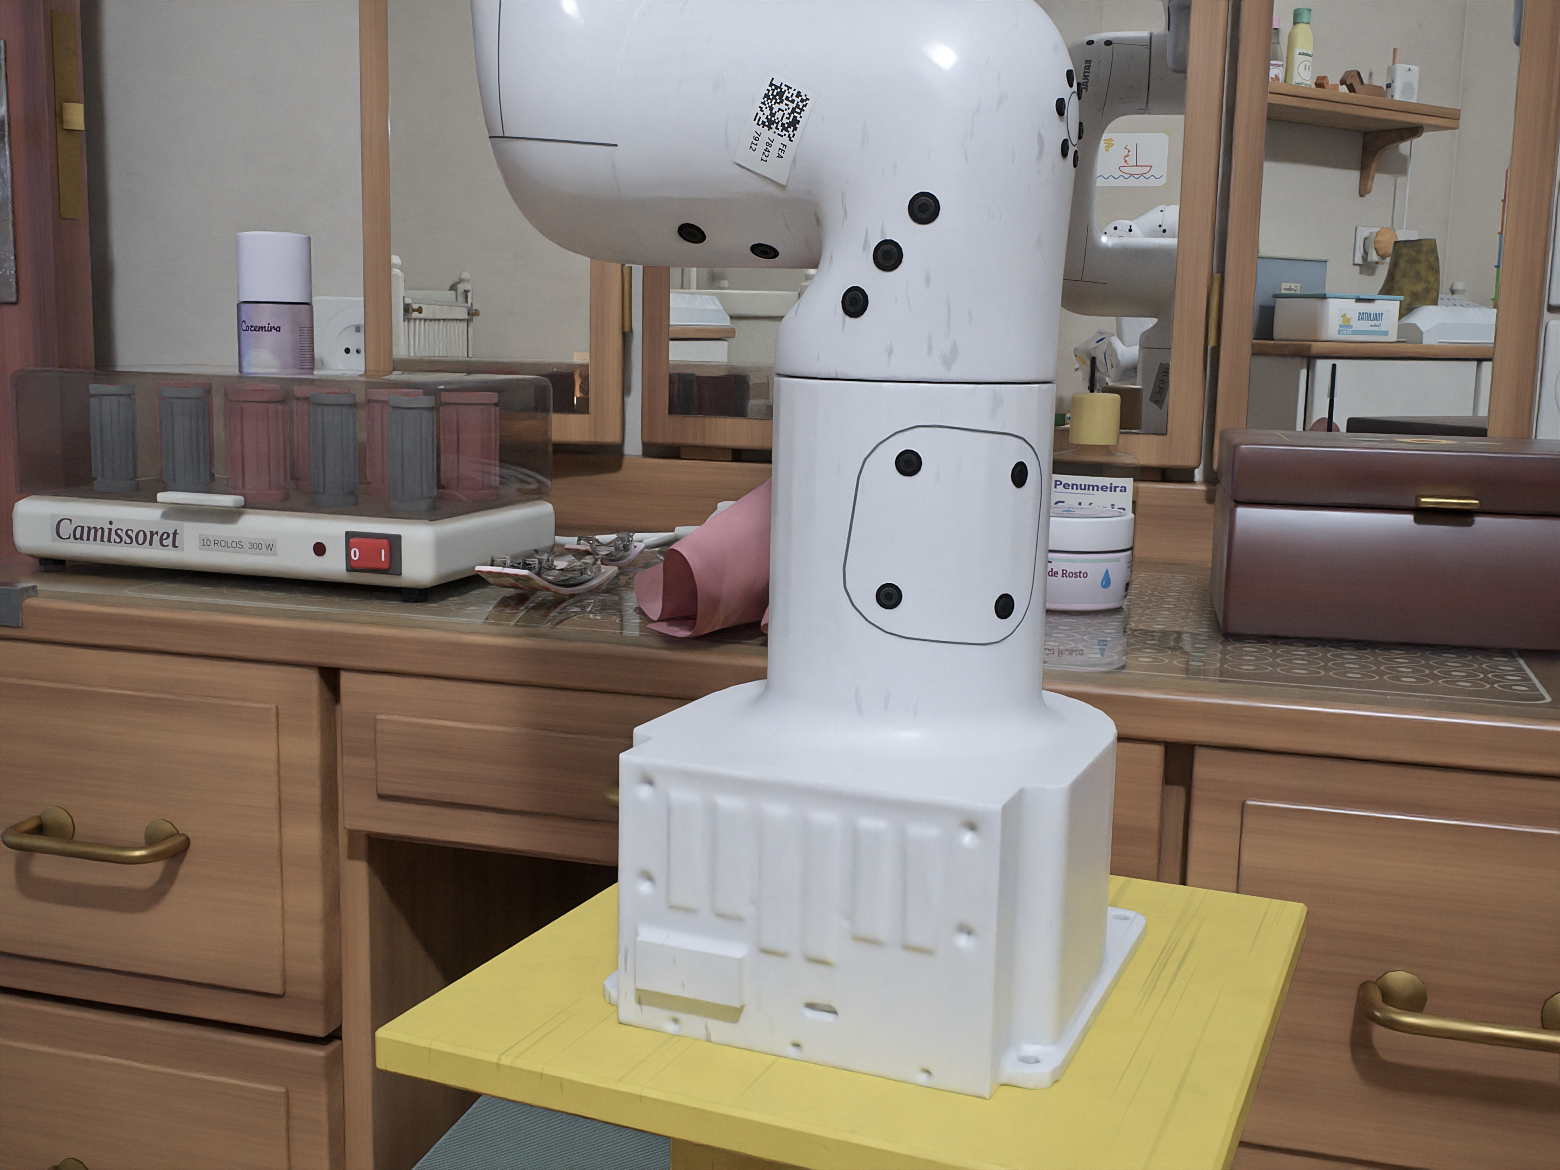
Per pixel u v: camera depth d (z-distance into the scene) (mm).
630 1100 410
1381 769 693
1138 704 714
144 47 1296
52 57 1143
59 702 875
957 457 435
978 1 428
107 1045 904
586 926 517
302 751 842
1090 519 865
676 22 450
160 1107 894
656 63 447
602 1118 414
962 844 400
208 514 908
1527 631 794
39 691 878
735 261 475
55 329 1165
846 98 426
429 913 934
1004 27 426
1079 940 441
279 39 1262
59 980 907
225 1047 881
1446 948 692
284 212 1282
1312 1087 716
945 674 443
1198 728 708
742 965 426
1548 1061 687
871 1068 418
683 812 428
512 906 1039
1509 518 789
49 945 900
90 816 880
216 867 862
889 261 427
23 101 1146
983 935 401
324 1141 873
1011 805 403
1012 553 447
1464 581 796
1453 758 680
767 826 419
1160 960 500
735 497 1179
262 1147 879
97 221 1331
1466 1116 699
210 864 863
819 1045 423
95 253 1336
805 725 454
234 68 1277
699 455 1185
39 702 879
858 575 442
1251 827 708
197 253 1309
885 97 423
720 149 442
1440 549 796
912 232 424
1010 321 435
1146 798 723
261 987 864
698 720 473
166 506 922
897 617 441
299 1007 864
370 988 876
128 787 870
